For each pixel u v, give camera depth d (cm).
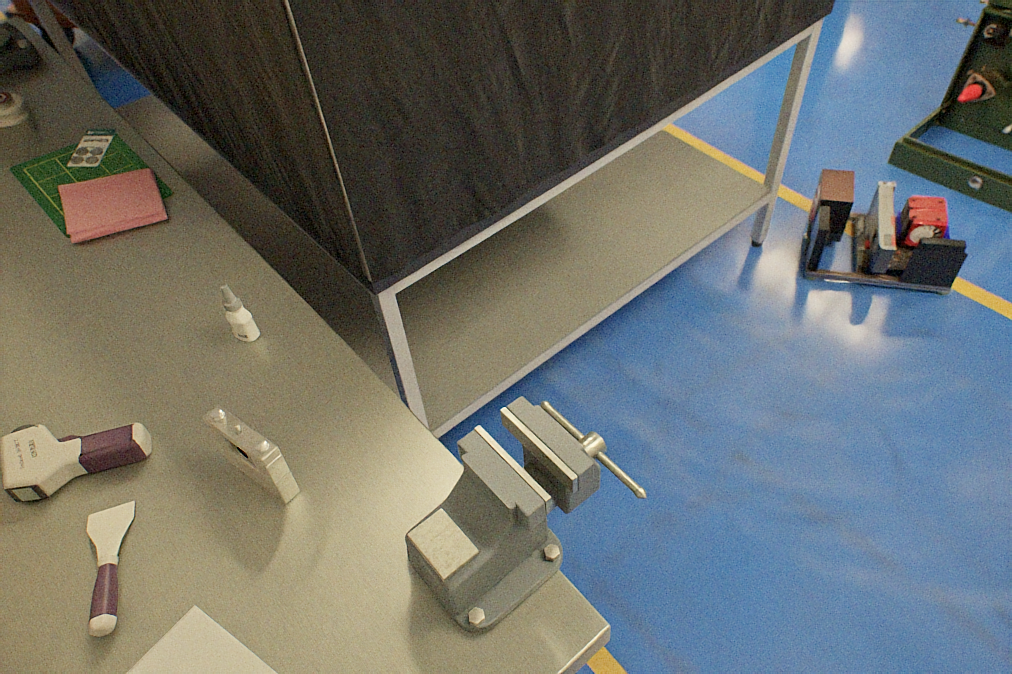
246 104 141.2
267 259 226.6
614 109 162.5
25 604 99.6
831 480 199.1
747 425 210.1
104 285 133.0
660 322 234.4
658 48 160.6
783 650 174.5
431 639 93.1
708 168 241.8
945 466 200.5
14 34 176.1
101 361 122.7
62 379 120.9
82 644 96.0
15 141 158.2
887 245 235.7
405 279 151.4
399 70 122.1
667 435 209.3
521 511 86.1
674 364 224.2
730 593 182.4
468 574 88.5
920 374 218.0
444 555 88.9
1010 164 268.5
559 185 166.6
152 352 123.4
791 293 238.8
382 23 116.0
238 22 122.6
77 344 125.1
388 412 113.7
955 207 257.7
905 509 193.7
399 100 125.1
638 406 215.6
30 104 165.8
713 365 223.2
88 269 135.5
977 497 195.1
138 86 325.7
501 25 130.8
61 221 142.9
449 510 93.1
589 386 220.8
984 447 203.4
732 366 222.7
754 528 191.9
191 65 154.5
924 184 265.4
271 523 103.7
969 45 260.9
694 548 189.3
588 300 210.2
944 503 194.4
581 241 224.8
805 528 191.4
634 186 238.6
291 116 126.3
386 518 103.1
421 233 144.7
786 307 235.4
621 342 230.3
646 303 239.5
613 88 158.5
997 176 252.7
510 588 94.6
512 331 204.7
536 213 233.4
